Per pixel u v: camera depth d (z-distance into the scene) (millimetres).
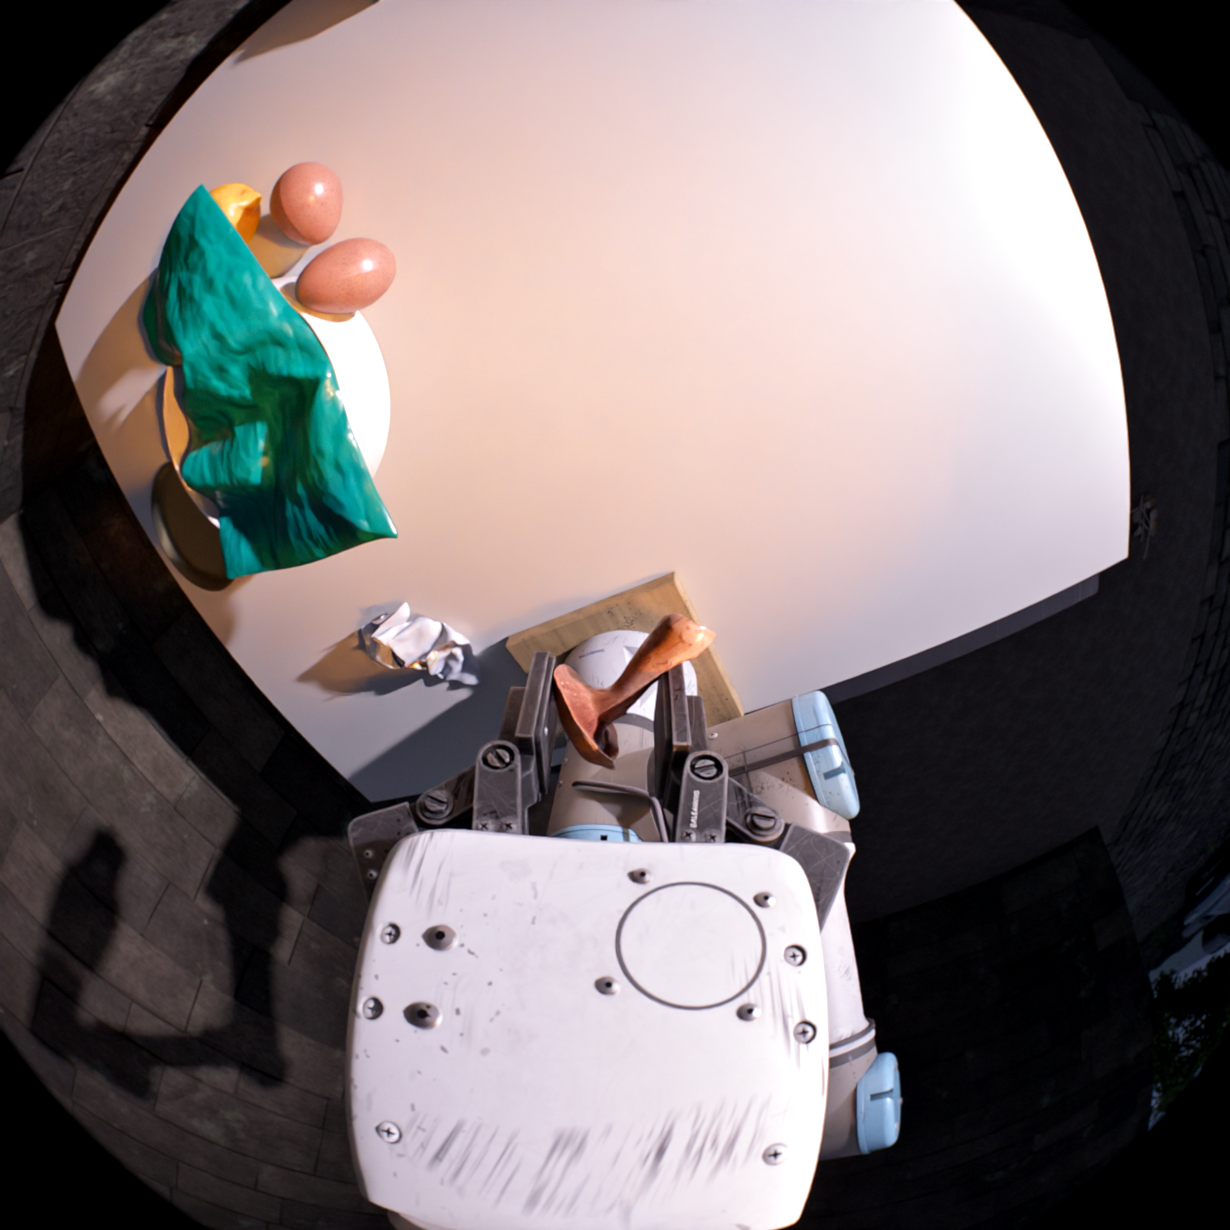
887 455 367
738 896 97
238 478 344
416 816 128
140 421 393
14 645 610
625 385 363
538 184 281
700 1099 58
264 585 501
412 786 670
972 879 2092
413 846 105
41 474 676
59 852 565
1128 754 1518
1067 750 1507
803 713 298
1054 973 1395
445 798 128
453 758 620
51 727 680
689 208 284
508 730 153
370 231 300
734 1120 54
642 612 449
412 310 338
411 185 279
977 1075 1206
